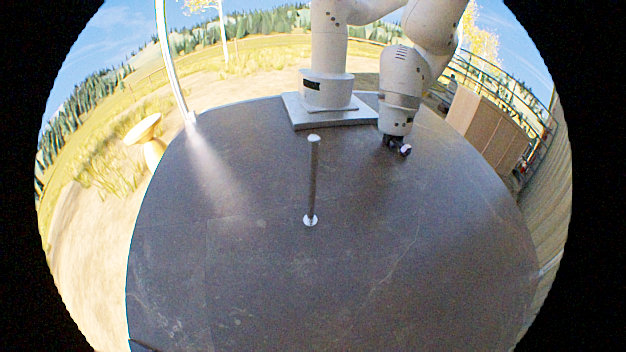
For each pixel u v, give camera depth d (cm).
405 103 20.5
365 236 17.4
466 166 25.8
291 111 34.0
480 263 12.3
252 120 35.2
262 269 15.1
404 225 18.0
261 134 31.0
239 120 35.6
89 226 72.8
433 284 12.5
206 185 22.5
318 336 10.6
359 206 20.1
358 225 18.4
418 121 37.6
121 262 64.6
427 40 12.0
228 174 24.0
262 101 43.0
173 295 11.7
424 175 23.7
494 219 16.3
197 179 23.3
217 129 33.5
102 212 90.5
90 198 100.4
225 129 33.2
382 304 12.2
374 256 15.8
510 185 114.3
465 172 24.5
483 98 77.4
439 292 11.7
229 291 13.3
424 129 34.8
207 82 387.5
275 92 255.1
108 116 601.0
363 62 600.8
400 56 16.5
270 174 23.9
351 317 11.7
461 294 10.5
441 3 5.8
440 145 30.3
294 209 20.0
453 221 17.6
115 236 77.5
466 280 11.5
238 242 17.0
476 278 11.1
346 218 19.1
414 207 19.7
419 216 18.7
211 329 10.1
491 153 109.9
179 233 17.1
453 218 17.9
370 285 13.7
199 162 26.1
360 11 20.3
